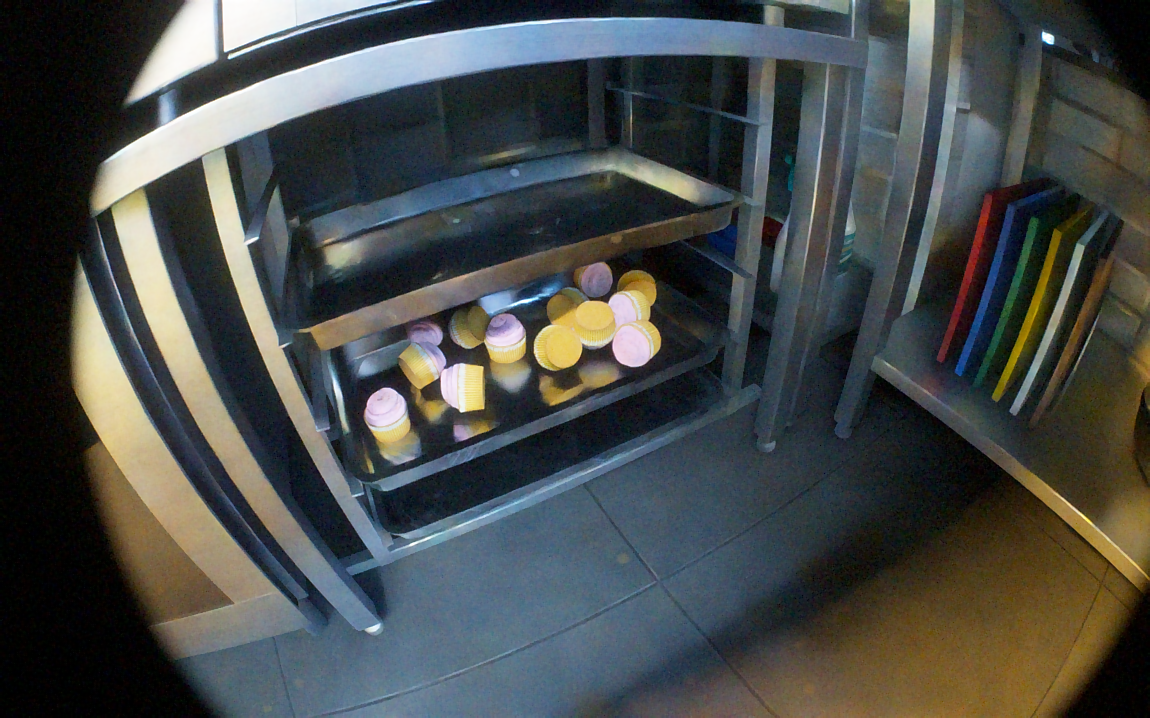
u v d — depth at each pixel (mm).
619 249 548
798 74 1019
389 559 580
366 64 264
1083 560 597
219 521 330
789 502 801
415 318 457
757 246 664
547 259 505
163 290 257
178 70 194
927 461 852
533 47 322
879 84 855
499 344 714
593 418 788
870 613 618
